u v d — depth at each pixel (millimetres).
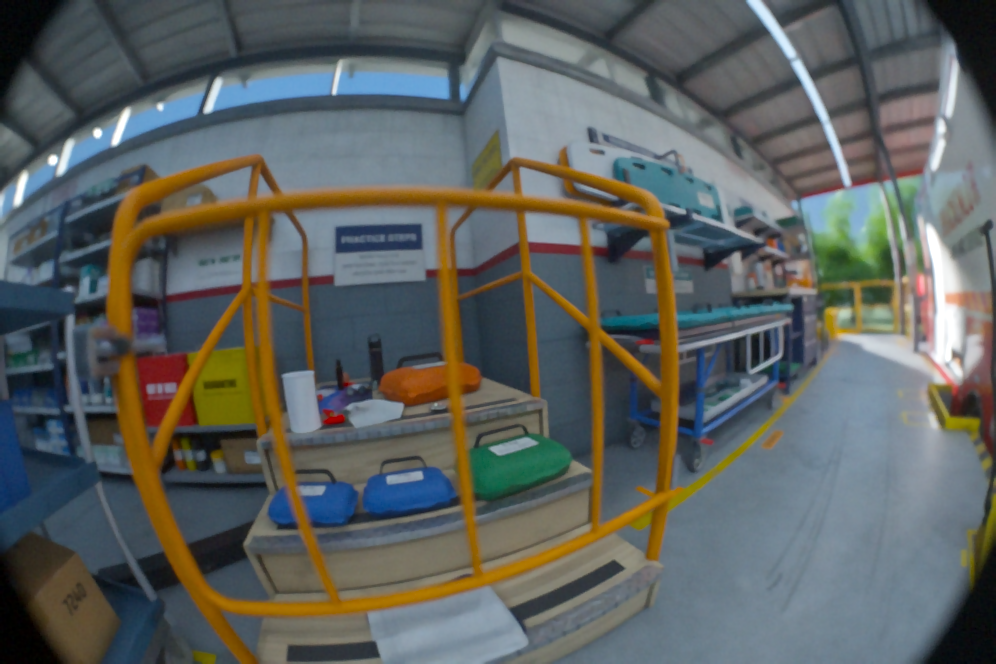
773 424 1428
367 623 444
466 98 1908
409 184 1974
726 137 2750
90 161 739
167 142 1184
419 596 338
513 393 1207
